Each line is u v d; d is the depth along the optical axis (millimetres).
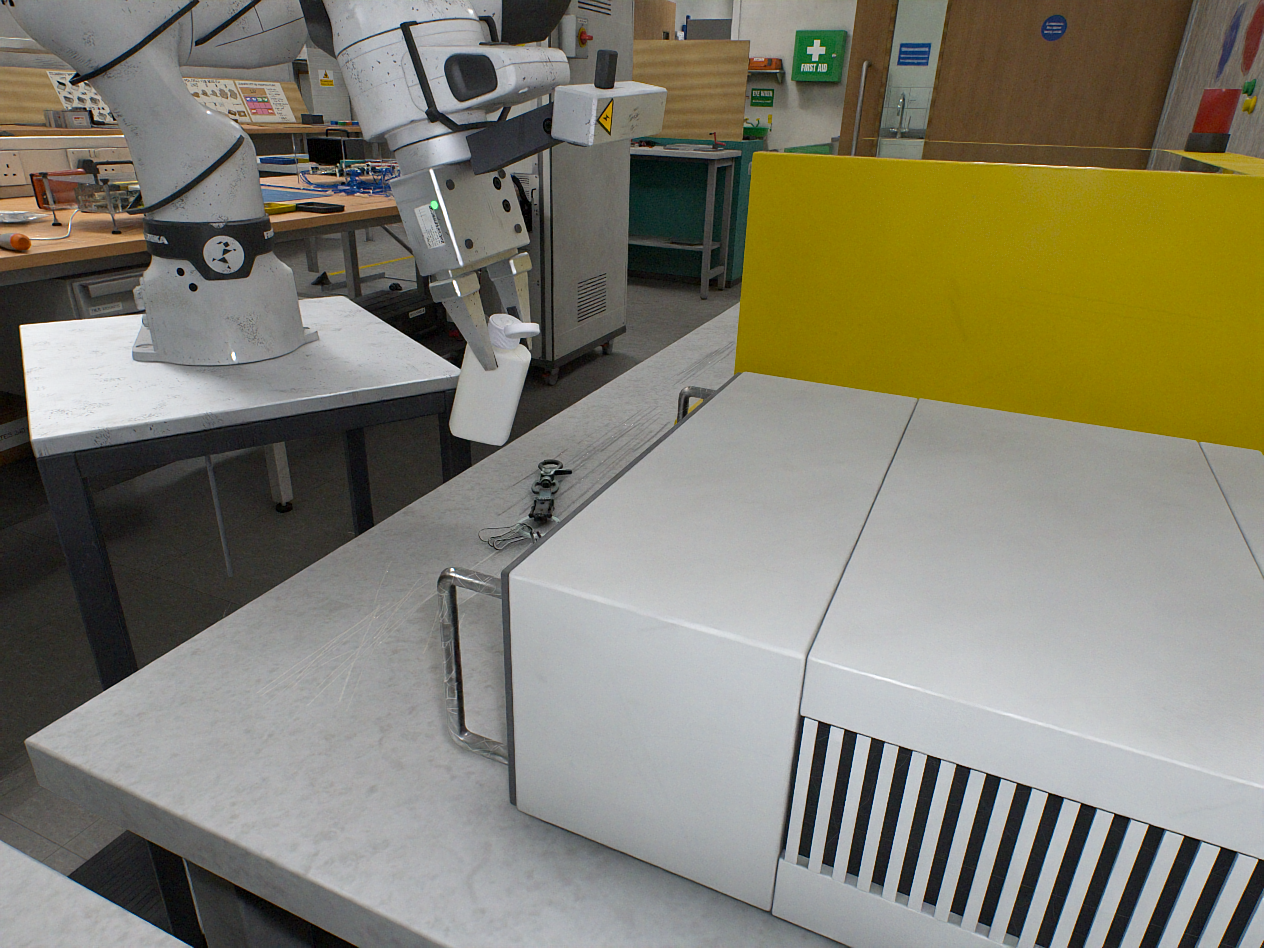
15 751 1483
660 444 436
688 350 1084
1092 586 317
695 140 5183
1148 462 433
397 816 368
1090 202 606
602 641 305
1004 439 457
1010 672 266
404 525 618
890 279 683
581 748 331
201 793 378
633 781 325
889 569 324
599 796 337
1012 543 346
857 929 304
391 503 2420
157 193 799
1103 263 617
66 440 675
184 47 765
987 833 266
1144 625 294
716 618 289
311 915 349
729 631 282
